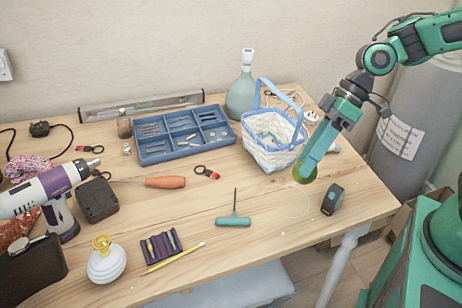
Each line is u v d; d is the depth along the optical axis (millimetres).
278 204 881
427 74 1404
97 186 804
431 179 1866
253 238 790
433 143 1539
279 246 781
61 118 1050
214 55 1212
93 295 643
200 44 1165
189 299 1126
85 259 695
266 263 1276
